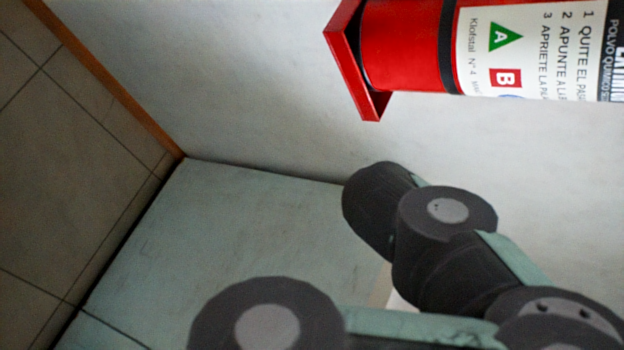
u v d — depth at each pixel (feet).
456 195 0.389
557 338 0.210
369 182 0.420
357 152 3.262
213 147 4.359
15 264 3.795
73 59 3.945
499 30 1.439
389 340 0.210
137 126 4.564
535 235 3.121
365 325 0.219
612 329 0.253
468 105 2.375
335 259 3.230
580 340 0.209
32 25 3.634
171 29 3.014
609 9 1.268
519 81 1.491
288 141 3.587
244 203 3.924
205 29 2.847
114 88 4.147
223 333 0.215
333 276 3.156
